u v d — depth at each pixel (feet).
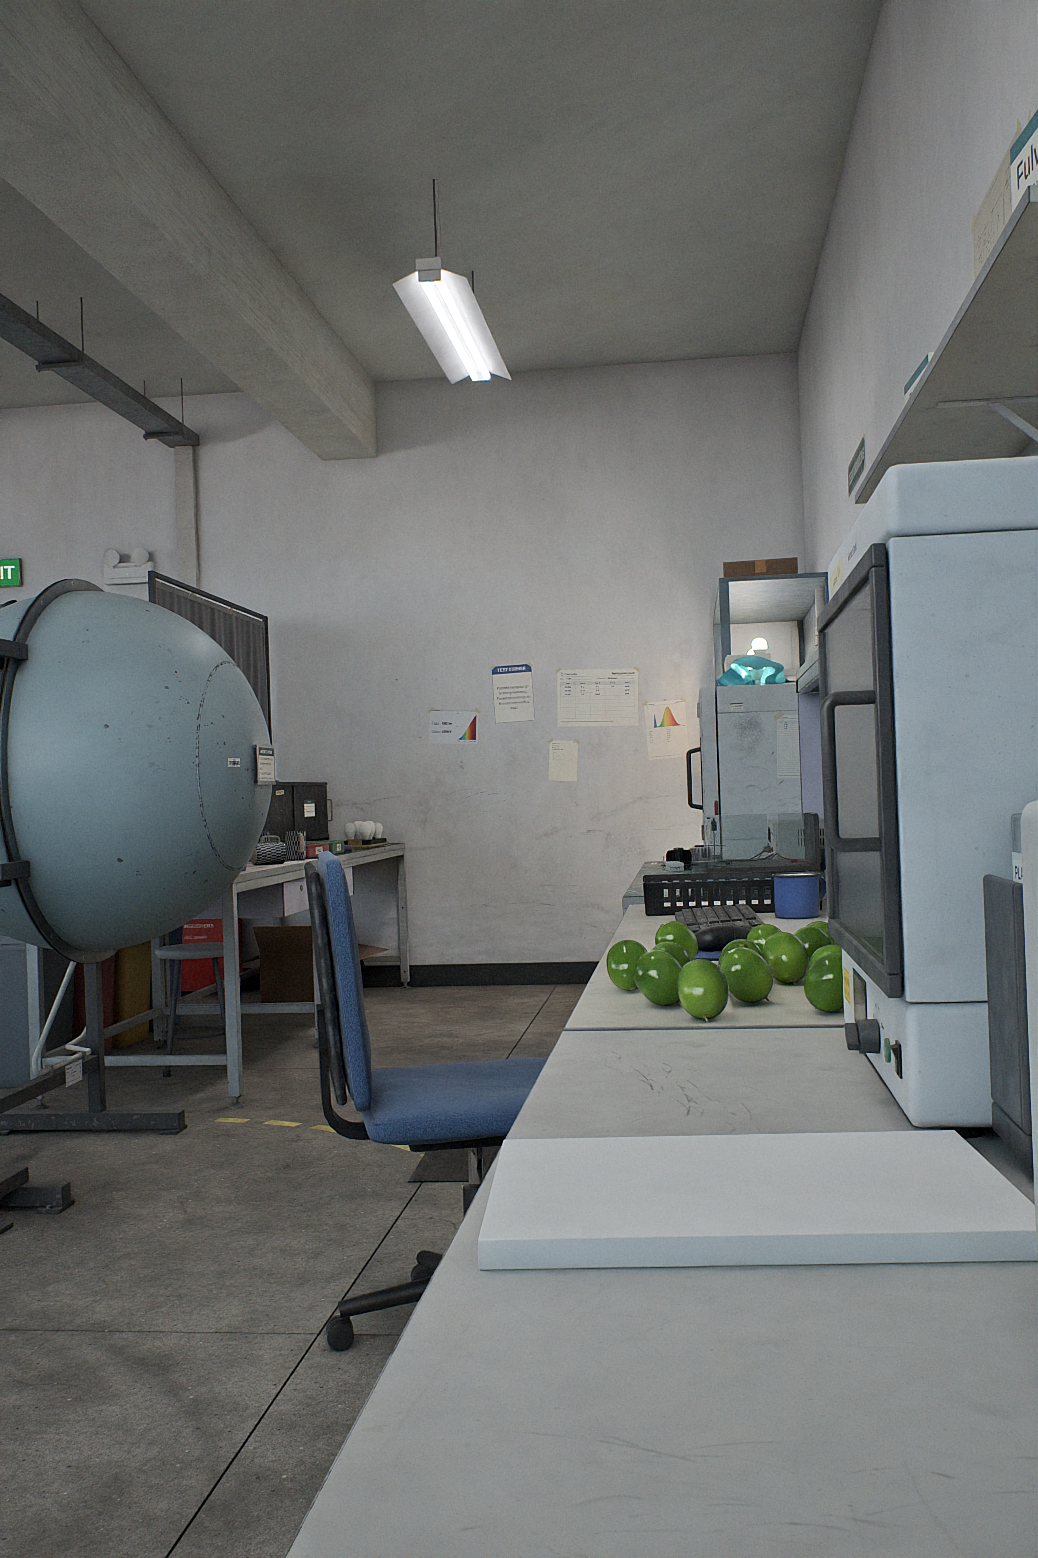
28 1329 8.862
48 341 18.961
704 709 15.351
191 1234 10.706
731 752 15.306
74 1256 10.276
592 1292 2.267
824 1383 1.893
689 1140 3.013
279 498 24.634
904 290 12.369
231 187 16.511
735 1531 1.525
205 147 15.483
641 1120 3.433
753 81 14.447
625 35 13.481
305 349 19.923
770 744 15.255
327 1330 8.368
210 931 23.963
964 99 9.593
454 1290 2.298
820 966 4.891
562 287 20.155
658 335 22.435
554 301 20.718
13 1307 9.263
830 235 17.984
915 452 8.255
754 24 13.365
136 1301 9.297
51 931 11.915
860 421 15.675
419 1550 1.509
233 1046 15.099
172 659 11.952
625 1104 3.614
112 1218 11.194
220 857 12.253
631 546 23.870
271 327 18.283
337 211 17.286
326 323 21.176
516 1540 1.522
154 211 14.287
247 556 24.701
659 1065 4.108
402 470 24.366
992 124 8.792
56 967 16.981
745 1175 2.728
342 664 24.480
